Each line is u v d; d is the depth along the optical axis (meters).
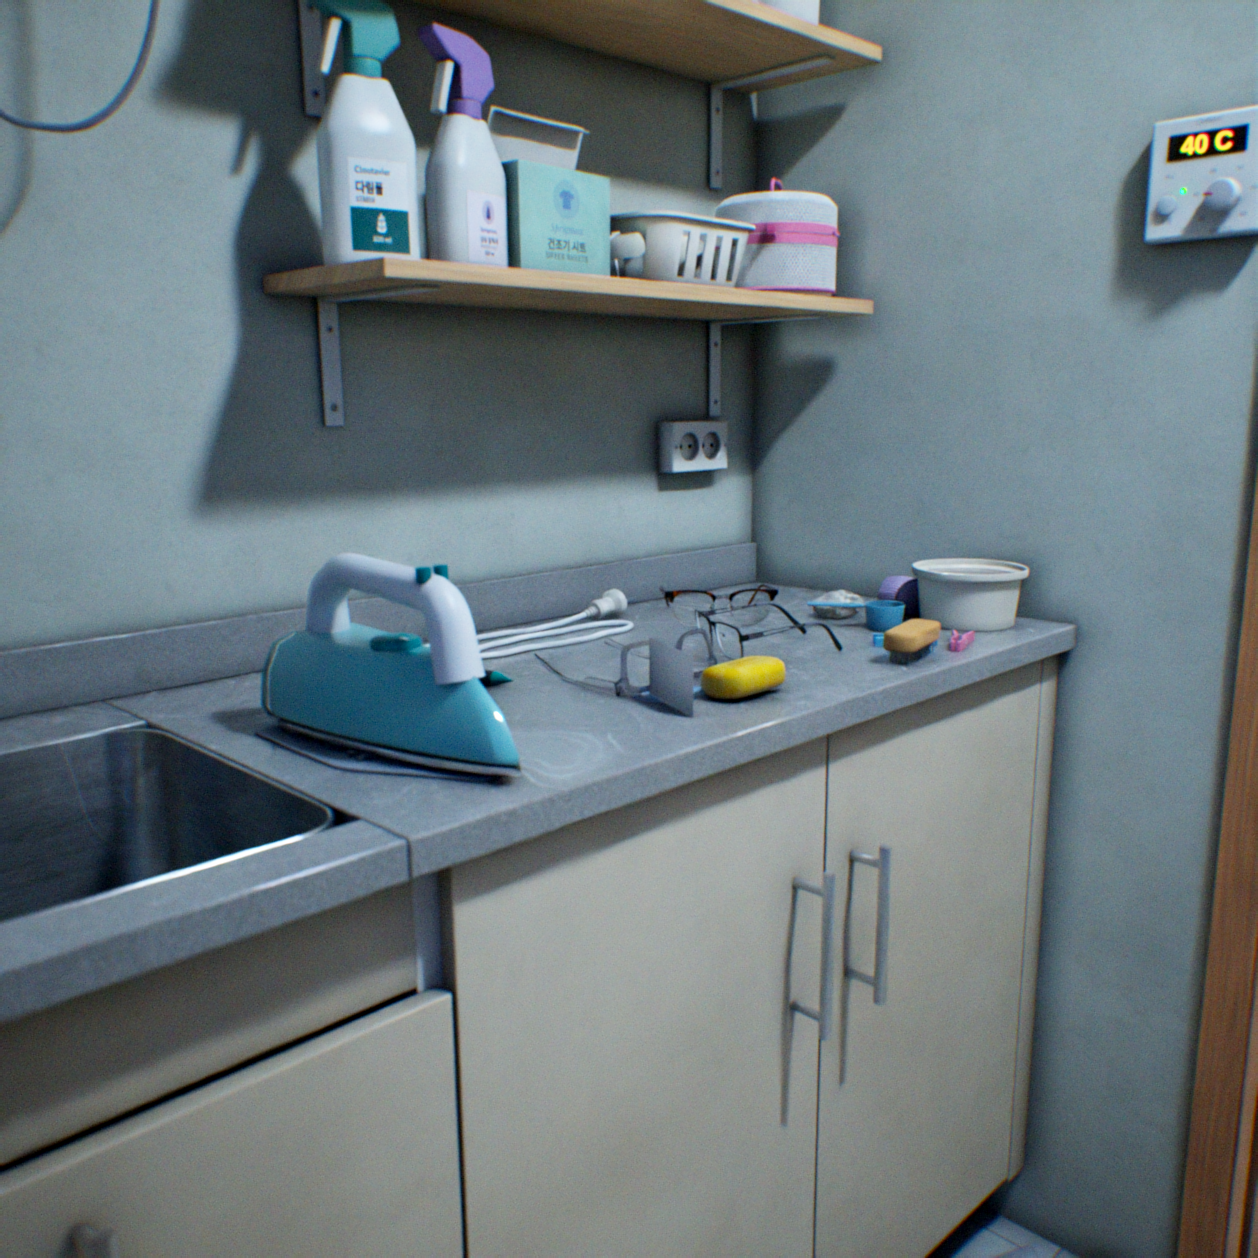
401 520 1.319
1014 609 1.399
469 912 0.818
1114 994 1.463
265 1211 0.733
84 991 0.609
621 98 1.462
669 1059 1.003
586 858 0.894
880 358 1.562
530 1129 0.893
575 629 1.403
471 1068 0.840
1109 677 1.405
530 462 1.441
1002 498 1.468
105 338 1.065
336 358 1.225
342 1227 0.778
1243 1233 1.491
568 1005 0.903
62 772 0.974
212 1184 0.703
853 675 1.171
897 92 1.486
